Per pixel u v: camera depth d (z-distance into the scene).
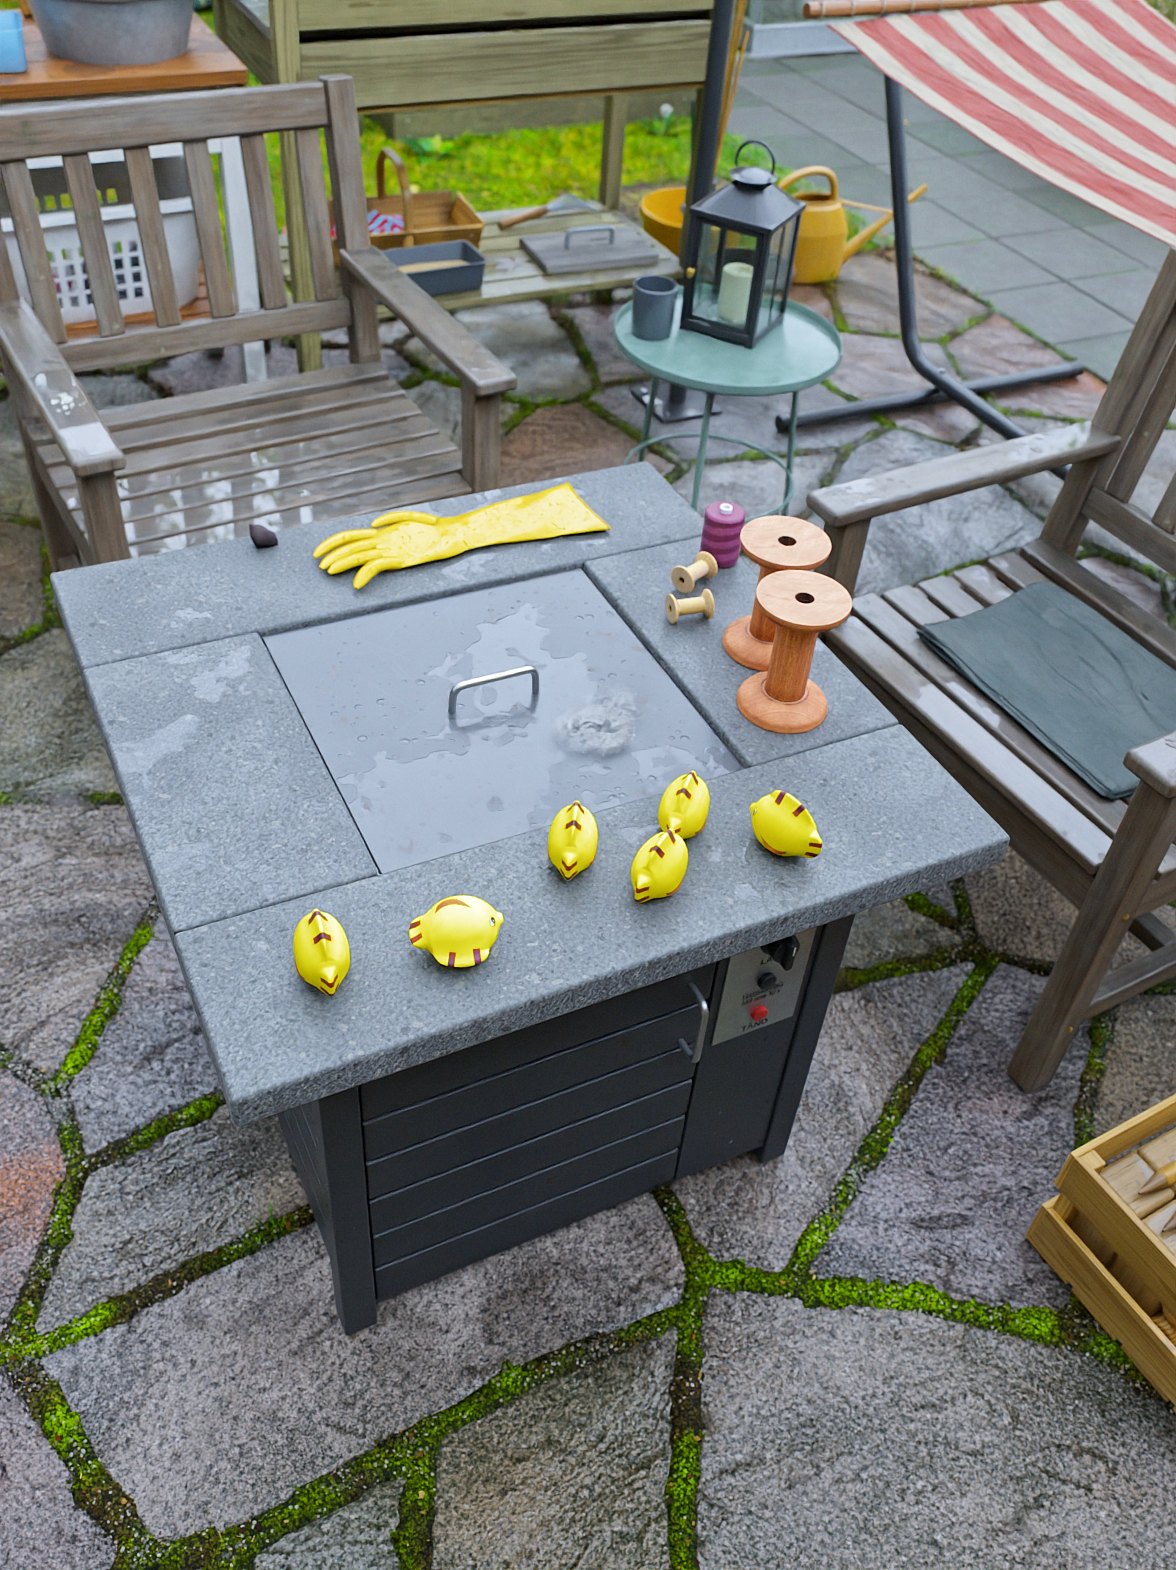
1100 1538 1.523
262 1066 1.123
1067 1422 1.617
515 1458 1.545
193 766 1.381
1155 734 1.909
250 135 2.288
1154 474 3.337
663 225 3.648
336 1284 1.579
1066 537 2.230
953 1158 1.872
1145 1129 1.730
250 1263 1.693
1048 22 3.048
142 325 2.983
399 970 1.207
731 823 1.374
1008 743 1.879
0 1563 1.433
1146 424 2.083
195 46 2.764
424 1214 1.546
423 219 3.429
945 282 4.131
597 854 1.329
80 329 2.961
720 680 1.544
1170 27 3.109
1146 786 1.592
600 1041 1.468
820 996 1.613
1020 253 4.351
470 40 2.798
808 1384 1.629
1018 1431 1.605
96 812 2.250
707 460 3.240
